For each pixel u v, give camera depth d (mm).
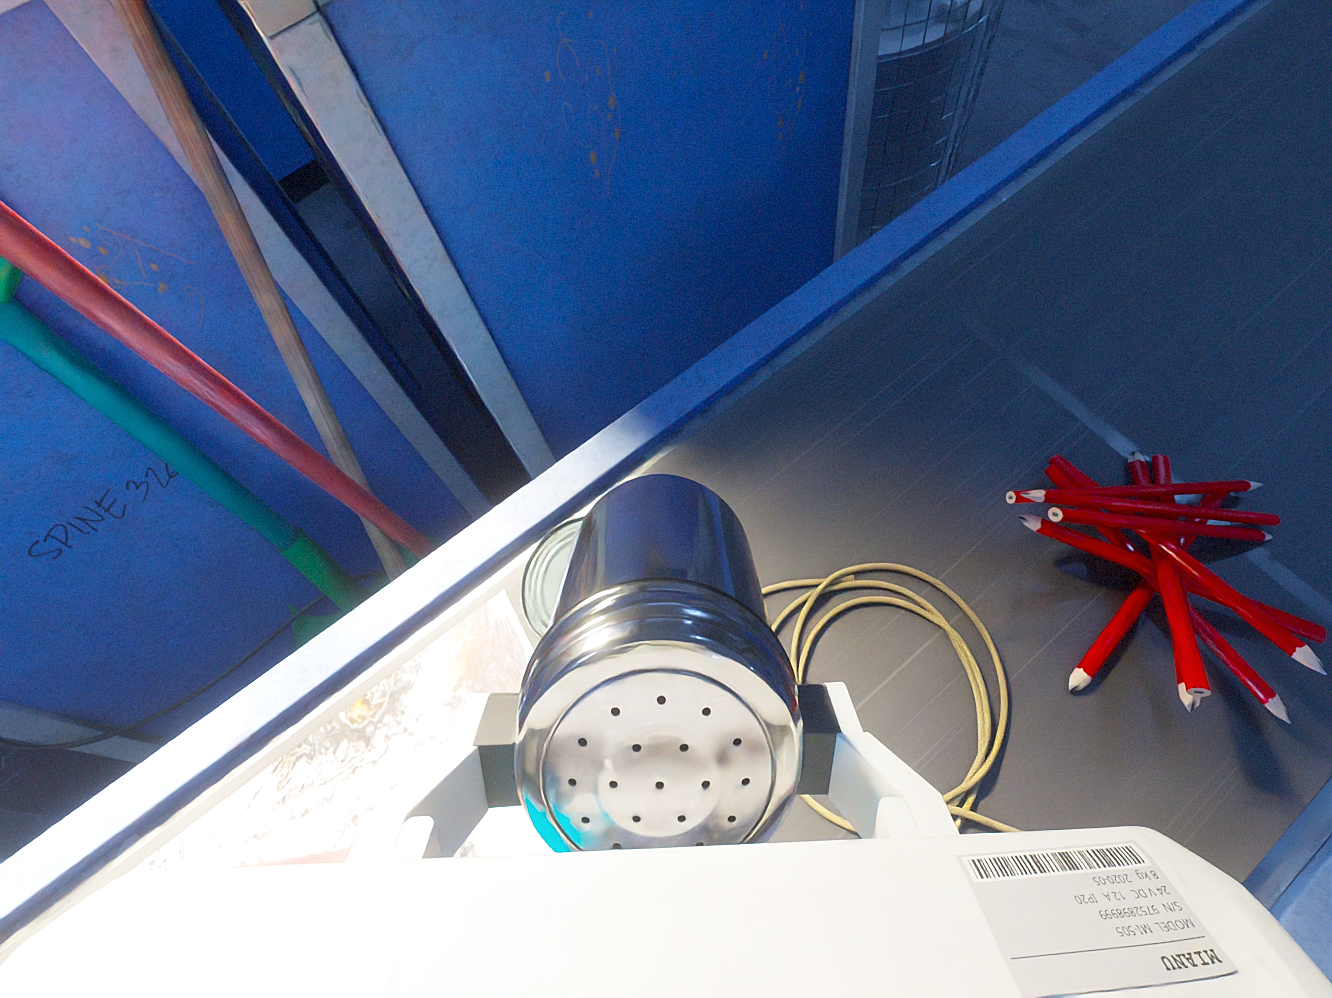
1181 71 594
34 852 397
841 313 523
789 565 420
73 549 741
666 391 497
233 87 1896
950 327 493
